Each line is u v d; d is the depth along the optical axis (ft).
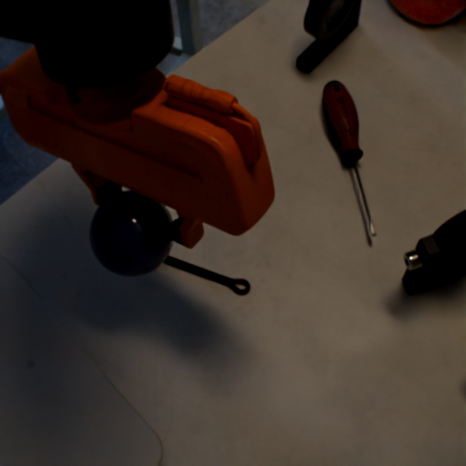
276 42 2.316
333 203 2.080
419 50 2.296
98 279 2.002
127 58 1.327
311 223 2.056
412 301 1.956
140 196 1.701
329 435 1.817
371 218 2.058
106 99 1.493
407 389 1.859
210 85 2.253
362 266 2.001
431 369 1.879
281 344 1.918
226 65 2.283
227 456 1.802
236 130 1.366
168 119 1.401
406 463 1.781
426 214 2.060
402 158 2.135
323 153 2.146
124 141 1.531
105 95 1.503
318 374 1.882
